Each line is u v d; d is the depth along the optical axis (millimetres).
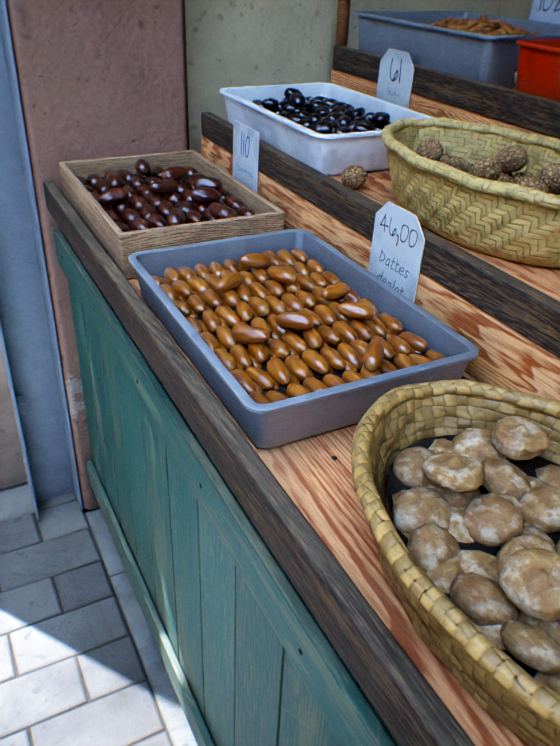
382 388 617
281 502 508
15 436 1535
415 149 912
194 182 1044
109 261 869
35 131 1107
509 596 401
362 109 1140
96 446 1362
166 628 1102
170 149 1222
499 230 700
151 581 1135
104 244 931
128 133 1175
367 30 1192
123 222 965
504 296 638
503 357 657
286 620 548
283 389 633
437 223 762
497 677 344
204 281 790
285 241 900
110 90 1128
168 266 839
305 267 841
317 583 460
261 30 1343
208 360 621
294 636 539
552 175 746
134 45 1111
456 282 694
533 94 912
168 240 881
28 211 1235
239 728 812
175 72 1161
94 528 1494
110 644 1254
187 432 715
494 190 671
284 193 984
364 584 478
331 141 920
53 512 1532
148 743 1103
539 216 665
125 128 1169
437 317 733
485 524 464
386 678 398
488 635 400
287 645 559
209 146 1196
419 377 633
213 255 861
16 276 1283
